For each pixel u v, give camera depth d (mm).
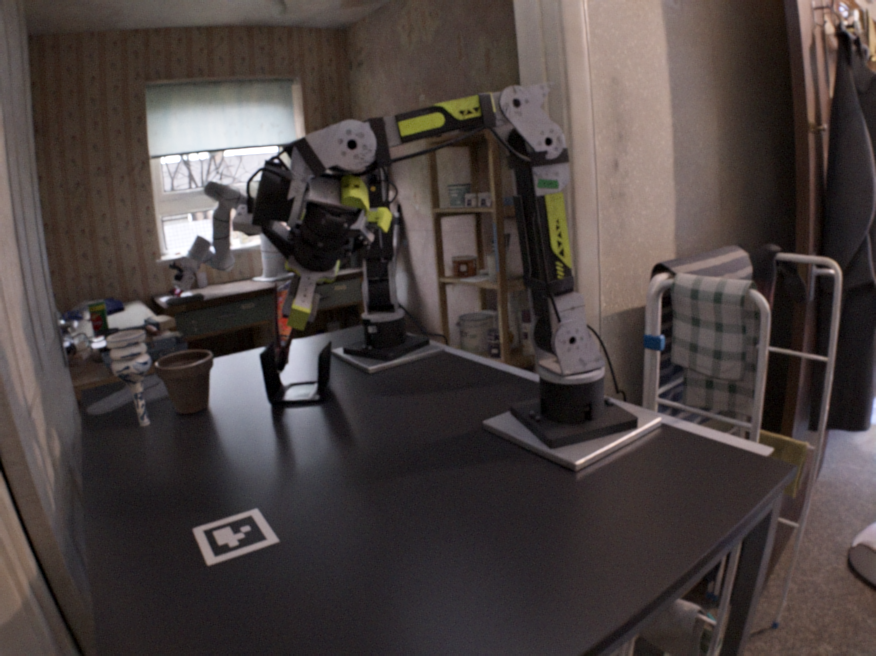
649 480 652
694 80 1172
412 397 993
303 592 497
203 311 2728
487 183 2660
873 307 1283
